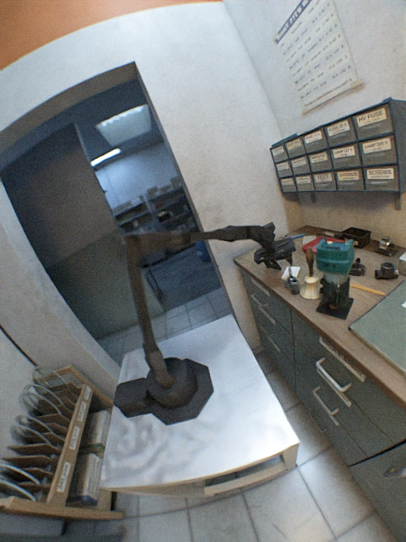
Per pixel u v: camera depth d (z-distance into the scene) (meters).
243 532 0.358
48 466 0.447
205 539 0.358
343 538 0.236
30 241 1.702
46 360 0.958
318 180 0.609
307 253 0.458
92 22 0.408
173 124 0.717
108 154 3.511
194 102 0.694
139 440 0.318
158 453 0.281
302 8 0.283
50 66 0.447
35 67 0.426
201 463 0.246
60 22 0.366
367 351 0.271
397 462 0.179
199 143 0.776
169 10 0.458
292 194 0.971
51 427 0.579
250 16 0.443
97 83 0.589
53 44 0.405
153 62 0.570
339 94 0.412
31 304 0.820
